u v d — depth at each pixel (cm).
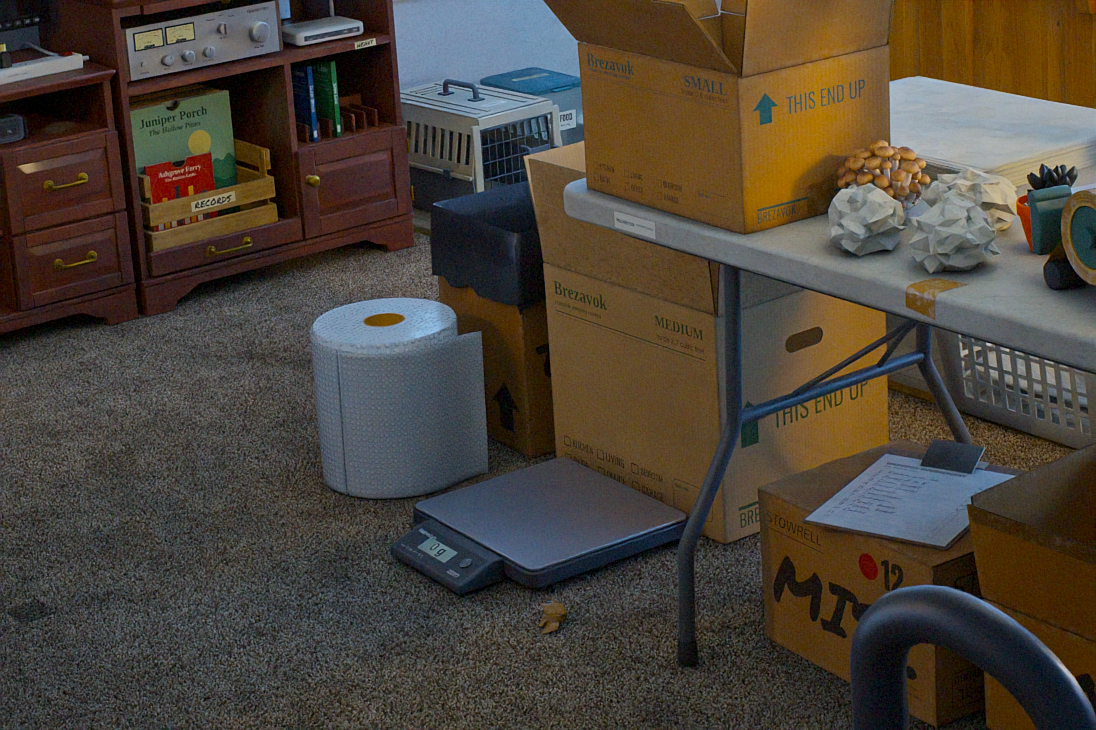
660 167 318.0
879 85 313.2
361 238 566.6
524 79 627.2
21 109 550.9
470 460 423.7
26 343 524.3
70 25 538.8
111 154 523.4
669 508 391.8
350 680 350.6
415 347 412.0
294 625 370.5
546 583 373.4
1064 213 268.8
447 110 593.1
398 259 566.7
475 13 638.7
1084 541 327.6
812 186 309.6
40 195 515.3
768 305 383.3
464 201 448.5
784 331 386.6
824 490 343.5
